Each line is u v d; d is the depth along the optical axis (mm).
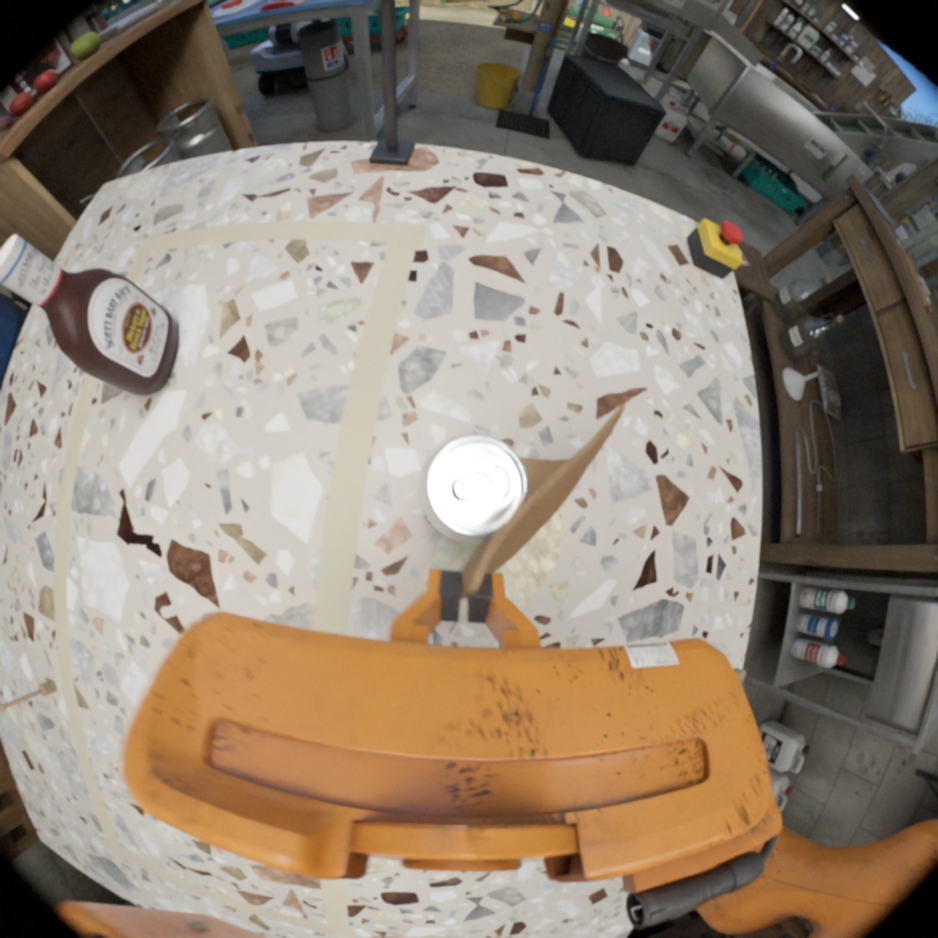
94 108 351
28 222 294
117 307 215
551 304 387
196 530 304
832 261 1684
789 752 900
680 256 436
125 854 188
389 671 93
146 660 271
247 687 78
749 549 383
